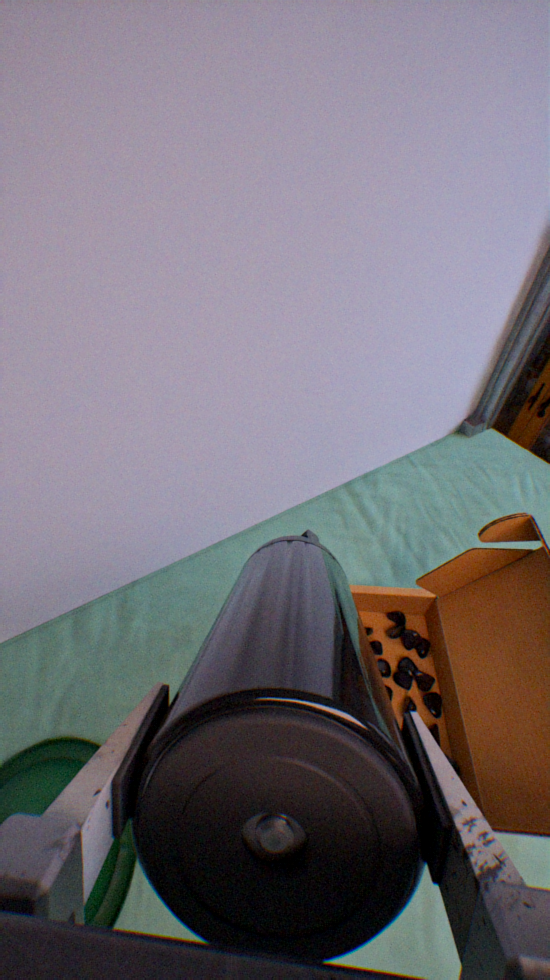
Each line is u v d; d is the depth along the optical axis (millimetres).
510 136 482
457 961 382
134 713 101
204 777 84
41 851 65
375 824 82
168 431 514
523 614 439
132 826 90
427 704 521
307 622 119
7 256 319
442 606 554
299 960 51
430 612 595
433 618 580
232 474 635
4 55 254
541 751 375
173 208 354
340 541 732
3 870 62
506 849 434
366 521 763
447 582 528
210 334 453
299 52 328
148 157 323
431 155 446
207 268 403
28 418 412
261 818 88
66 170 303
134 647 609
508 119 466
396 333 611
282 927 87
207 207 367
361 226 460
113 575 652
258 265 428
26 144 284
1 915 53
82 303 367
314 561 191
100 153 307
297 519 774
